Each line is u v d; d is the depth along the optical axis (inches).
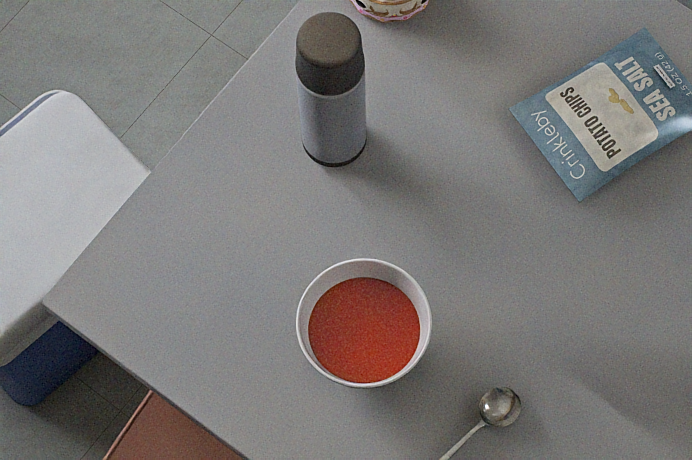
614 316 75.37
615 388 74.15
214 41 112.85
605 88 77.69
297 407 74.02
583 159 76.78
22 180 94.82
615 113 77.21
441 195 77.60
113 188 94.57
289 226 77.13
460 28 80.75
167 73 112.02
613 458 72.99
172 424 84.28
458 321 75.38
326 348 73.42
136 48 112.74
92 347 103.26
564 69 79.89
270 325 75.42
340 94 71.12
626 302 75.61
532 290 75.87
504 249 76.60
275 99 79.48
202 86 111.64
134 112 111.01
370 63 80.11
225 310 75.70
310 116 73.51
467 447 73.27
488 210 77.31
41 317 93.22
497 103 79.27
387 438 73.46
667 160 78.12
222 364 74.78
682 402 73.87
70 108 96.43
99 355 104.93
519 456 73.09
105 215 93.98
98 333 75.36
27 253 93.20
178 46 112.75
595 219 77.09
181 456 83.90
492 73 79.85
